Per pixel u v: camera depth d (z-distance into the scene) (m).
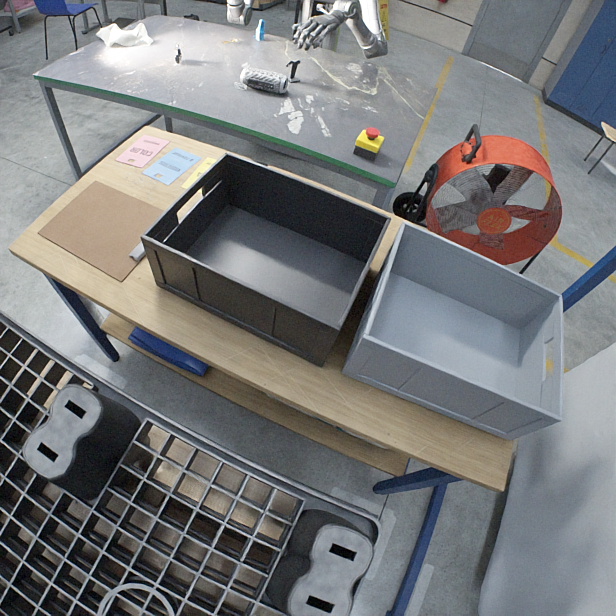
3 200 1.813
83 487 0.498
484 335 0.814
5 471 0.542
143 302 0.758
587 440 0.873
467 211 1.562
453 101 3.077
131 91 1.115
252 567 0.520
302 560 0.469
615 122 3.287
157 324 0.738
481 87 3.434
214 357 0.719
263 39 1.444
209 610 0.476
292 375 0.722
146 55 1.280
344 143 1.064
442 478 0.826
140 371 1.443
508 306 0.794
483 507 1.324
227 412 1.412
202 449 0.602
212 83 1.181
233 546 0.920
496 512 1.317
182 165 0.989
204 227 0.851
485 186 1.424
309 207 0.808
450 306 0.842
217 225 0.874
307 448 1.382
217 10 3.740
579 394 1.025
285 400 0.709
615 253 0.806
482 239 1.671
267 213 0.882
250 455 1.341
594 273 0.882
